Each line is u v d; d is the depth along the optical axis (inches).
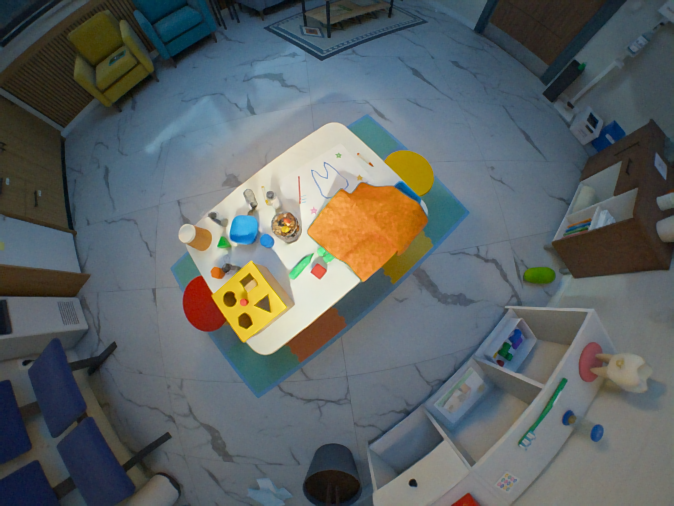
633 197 26.67
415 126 57.49
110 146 59.23
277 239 29.95
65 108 55.67
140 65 54.52
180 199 53.06
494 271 48.25
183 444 37.93
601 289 32.18
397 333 45.58
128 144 58.78
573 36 44.40
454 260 49.02
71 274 41.24
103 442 23.80
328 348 45.00
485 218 51.32
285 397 42.32
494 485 17.08
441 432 28.43
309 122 57.75
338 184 31.68
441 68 64.44
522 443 17.98
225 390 42.31
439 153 55.48
